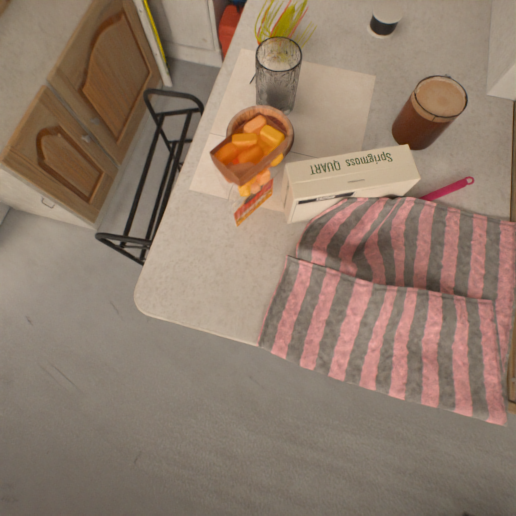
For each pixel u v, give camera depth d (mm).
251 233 491
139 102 1499
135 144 1594
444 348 430
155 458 1185
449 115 454
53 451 1192
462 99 463
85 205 1299
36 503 1142
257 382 1264
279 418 1225
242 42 610
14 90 891
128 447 1196
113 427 1217
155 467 1176
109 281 1391
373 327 408
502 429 1211
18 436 1208
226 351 1300
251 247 484
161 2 1473
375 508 1135
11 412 1233
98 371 1278
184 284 467
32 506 1140
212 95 572
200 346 1307
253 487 1156
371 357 417
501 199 507
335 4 640
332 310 417
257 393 1252
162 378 1270
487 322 441
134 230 1463
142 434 1209
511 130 547
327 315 422
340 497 1146
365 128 547
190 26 1549
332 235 485
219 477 1166
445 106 459
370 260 441
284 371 1276
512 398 414
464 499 1143
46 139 1024
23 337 1319
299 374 1273
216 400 1245
